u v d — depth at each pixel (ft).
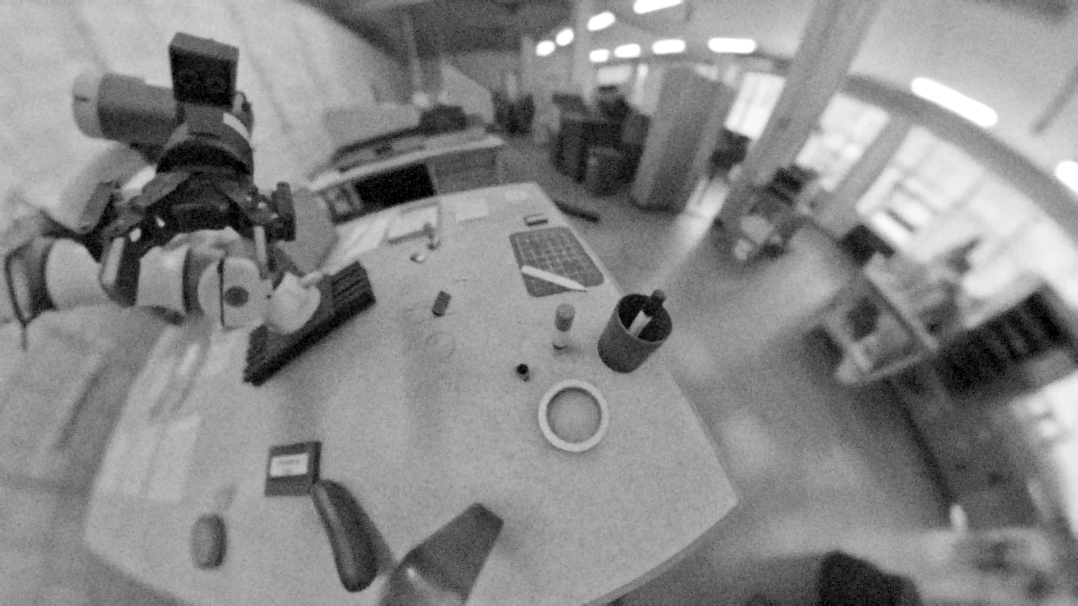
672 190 6.933
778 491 2.095
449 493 0.675
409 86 25.443
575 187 8.603
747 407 3.065
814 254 7.657
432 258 1.525
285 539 0.402
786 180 3.892
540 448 0.806
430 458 0.749
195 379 0.683
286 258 1.116
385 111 4.074
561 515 0.649
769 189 4.491
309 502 0.534
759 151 4.926
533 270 1.410
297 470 0.573
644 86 25.314
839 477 1.905
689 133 5.064
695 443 0.796
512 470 0.748
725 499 0.630
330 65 6.681
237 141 0.205
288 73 4.028
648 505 0.658
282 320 0.818
